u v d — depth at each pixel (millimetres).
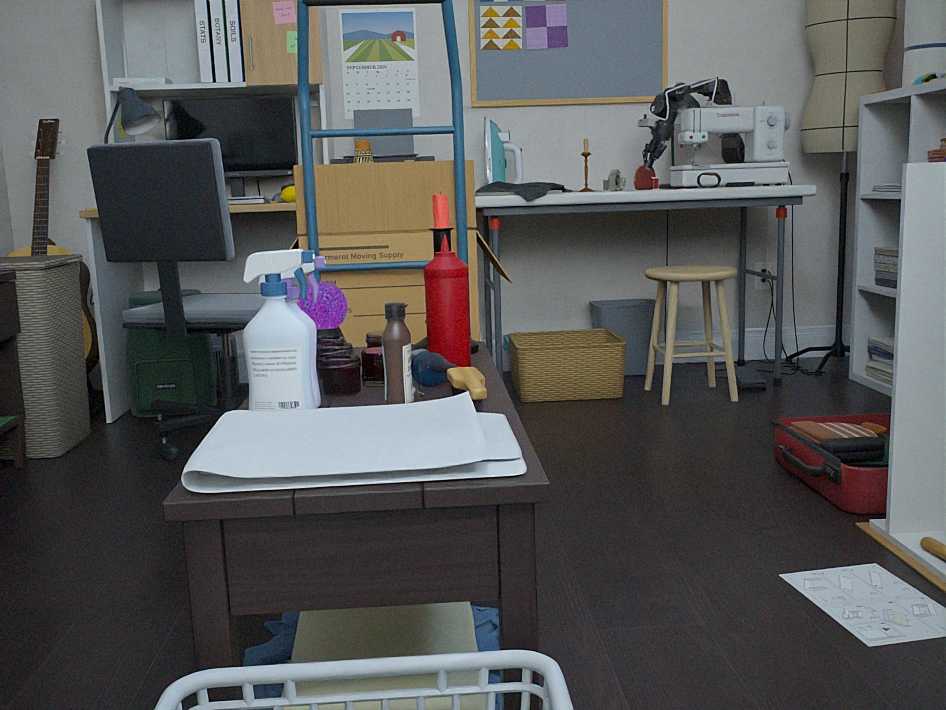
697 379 3616
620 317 3667
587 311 3901
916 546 1877
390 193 2108
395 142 3627
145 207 2544
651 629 1611
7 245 3643
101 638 1647
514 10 3648
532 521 1033
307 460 1043
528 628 1055
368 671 993
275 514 997
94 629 1682
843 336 3977
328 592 1039
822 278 3941
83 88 3617
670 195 3207
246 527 1020
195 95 3604
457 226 2104
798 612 1655
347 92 3679
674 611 1675
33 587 1875
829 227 3904
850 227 3910
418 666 997
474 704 1145
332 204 2101
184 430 3096
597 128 3771
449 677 1191
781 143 3396
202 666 1038
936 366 1890
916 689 1396
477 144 3751
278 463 1036
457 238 2111
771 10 3734
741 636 1575
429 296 1611
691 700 1387
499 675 1282
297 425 1170
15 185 3664
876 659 1486
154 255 2582
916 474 1929
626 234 3854
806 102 3807
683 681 1440
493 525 1038
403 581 1043
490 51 3672
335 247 2120
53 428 2800
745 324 3955
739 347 3830
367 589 1042
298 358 1271
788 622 1619
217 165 2475
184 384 3252
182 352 3269
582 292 3885
